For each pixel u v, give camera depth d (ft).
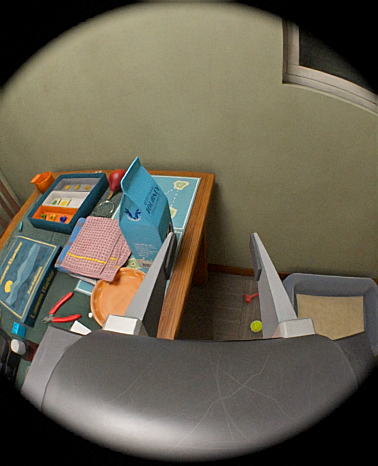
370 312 2.855
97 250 1.683
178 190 2.263
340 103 1.348
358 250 2.834
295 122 1.722
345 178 1.985
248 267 3.987
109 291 1.537
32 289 1.439
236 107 1.794
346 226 2.540
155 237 1.315
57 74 1.643
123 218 1.231
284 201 2.563
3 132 2.436
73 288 1.598
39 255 1.679
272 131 1.890
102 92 1.873
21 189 3.734
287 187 2.383
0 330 1.175
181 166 2.544
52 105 2.027
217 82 1.624
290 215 2.717
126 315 0.245
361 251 2.829
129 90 1.835
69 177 2.496
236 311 3.741
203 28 1.173
